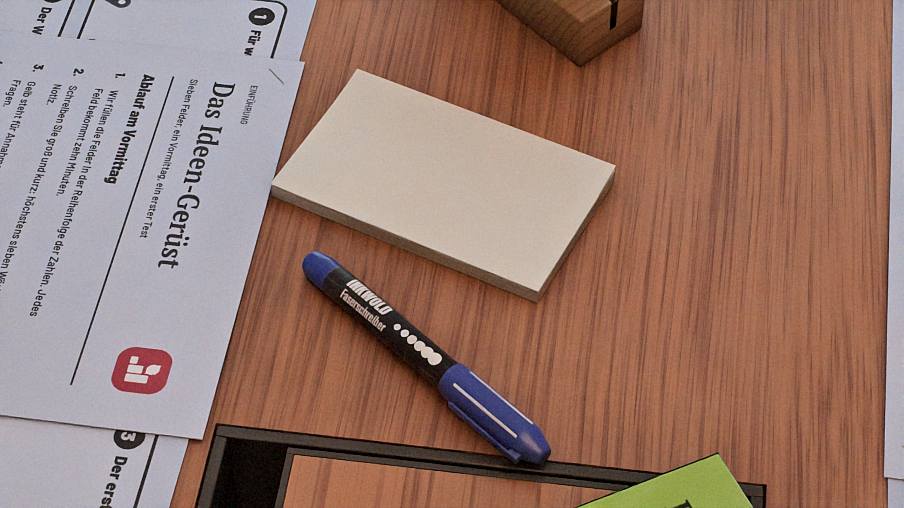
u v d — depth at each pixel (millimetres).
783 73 883
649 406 763
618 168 845
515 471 745
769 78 881
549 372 774
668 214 828
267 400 765
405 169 834
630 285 803
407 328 771
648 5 912
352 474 742
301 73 880
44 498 734
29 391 765
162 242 815
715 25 904
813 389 769
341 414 761
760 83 879
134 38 896
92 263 807
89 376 770
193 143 851
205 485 739
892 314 791
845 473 743
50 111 864
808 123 863
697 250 815
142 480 739
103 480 739
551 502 734
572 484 740
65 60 885
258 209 827
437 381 759
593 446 751
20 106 866
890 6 912
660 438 754
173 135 855
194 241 815
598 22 873
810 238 820
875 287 802
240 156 847
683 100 872
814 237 820
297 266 809
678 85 878
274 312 793
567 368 775
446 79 880
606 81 880
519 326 789
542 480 741
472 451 750
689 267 809
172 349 778
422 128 849
